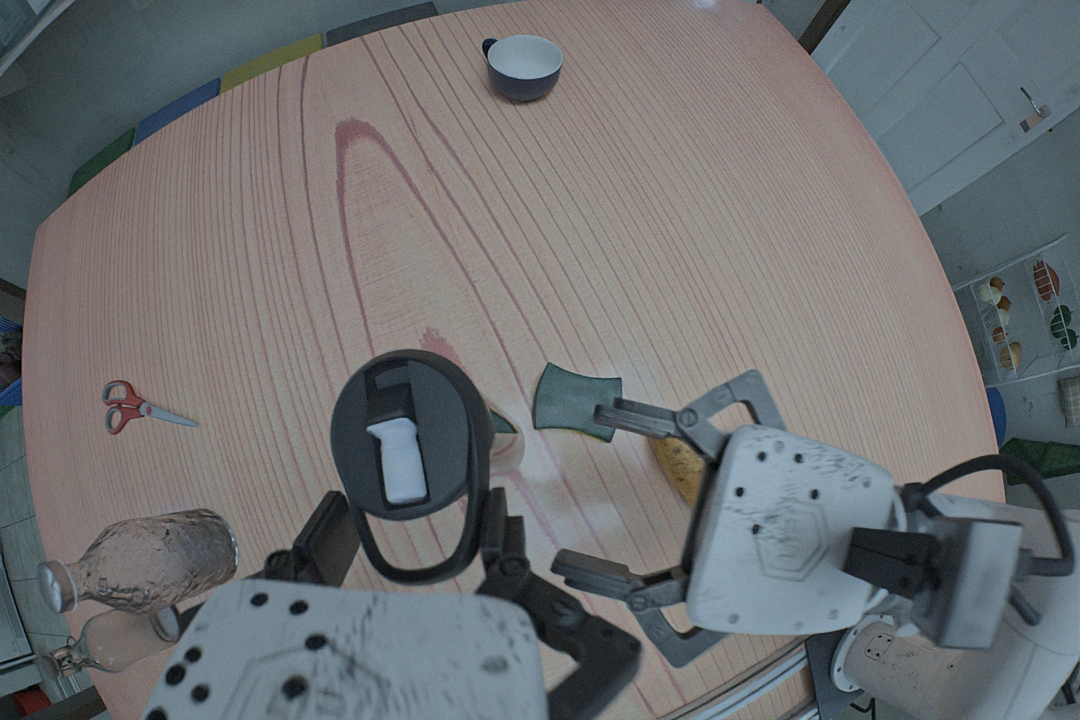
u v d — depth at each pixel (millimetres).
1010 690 68
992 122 817
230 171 462
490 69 474
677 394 464
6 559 683
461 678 70
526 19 577
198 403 396
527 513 419
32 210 476
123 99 612
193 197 448
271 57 752
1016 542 65
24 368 343
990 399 1250
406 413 156
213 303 423
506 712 63
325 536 138
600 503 429
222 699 52
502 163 503
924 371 521
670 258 500
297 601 85
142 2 413
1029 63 527
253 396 408
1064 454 817
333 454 167
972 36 688
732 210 529
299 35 802
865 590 148
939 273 575
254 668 63
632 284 486
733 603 157
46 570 122
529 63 527
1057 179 684
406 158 491
